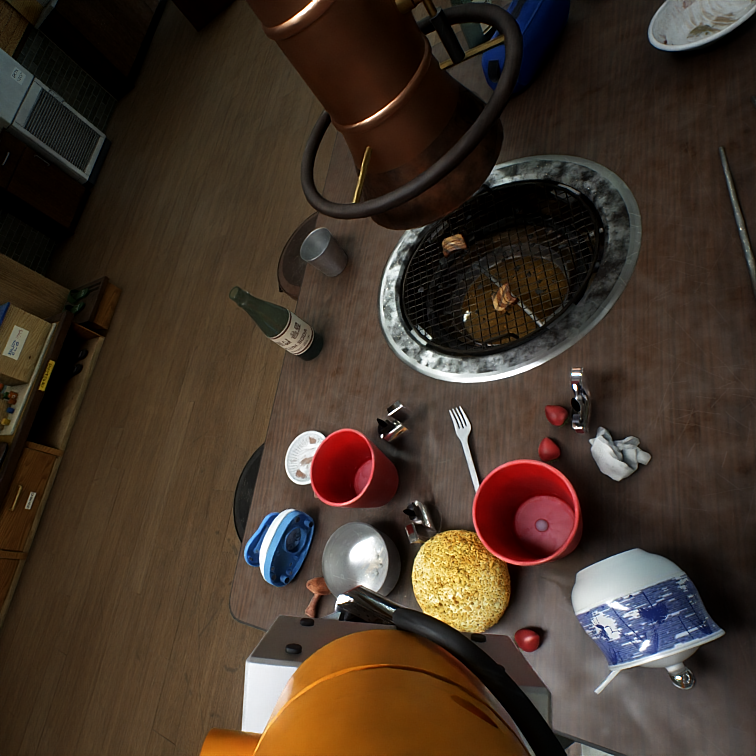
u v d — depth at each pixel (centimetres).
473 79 90.9
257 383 212.1
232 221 278.3
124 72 506.4
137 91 504.0
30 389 294.9
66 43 484.1
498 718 11.4
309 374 89.2
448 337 73.8
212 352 242.3
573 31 80.3
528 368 64.2
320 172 241.4
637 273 60.2
